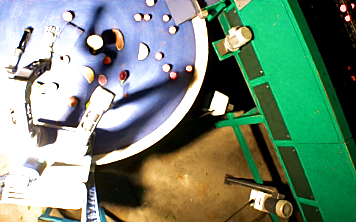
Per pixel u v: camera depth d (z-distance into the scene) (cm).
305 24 150.1
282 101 184.2
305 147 181.8
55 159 139.5
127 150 170.6
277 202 207.7
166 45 201.8
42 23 164.7
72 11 174.3
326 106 152.4
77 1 176.8
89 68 171.4
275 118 198.9
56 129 138.5
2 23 154.2
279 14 155.1
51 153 135.7
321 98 153.2
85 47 174.8
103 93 110.6
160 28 201.8
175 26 207.9
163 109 192.9
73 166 143.0
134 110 183.3
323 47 170.6
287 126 190.0
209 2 196.9
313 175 185.4
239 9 183.8
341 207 172.3
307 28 150.4
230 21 198.4
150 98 189.8
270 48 173.6
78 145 123.6
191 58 209.8
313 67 149.3
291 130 187.8
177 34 207.6
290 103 178.0
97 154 168.2
